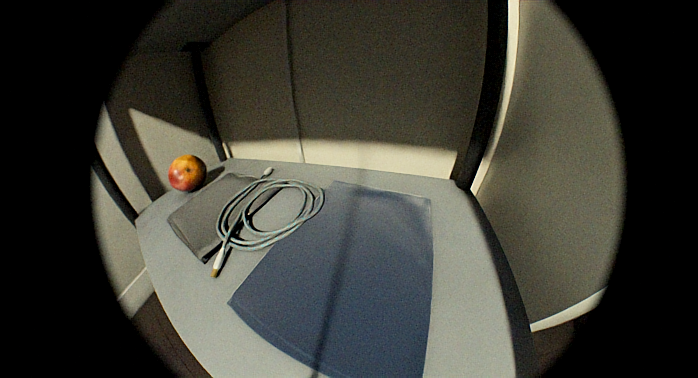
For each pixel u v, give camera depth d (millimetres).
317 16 234
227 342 76
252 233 212
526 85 165
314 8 221
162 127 279
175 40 165
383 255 181
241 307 110
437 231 216
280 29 261
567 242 88
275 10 227
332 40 266
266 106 407
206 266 145
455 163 357
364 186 311
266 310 113
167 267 120
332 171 399
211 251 165
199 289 114
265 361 72
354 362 79
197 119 416
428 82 274
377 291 141
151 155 257
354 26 238
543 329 149
